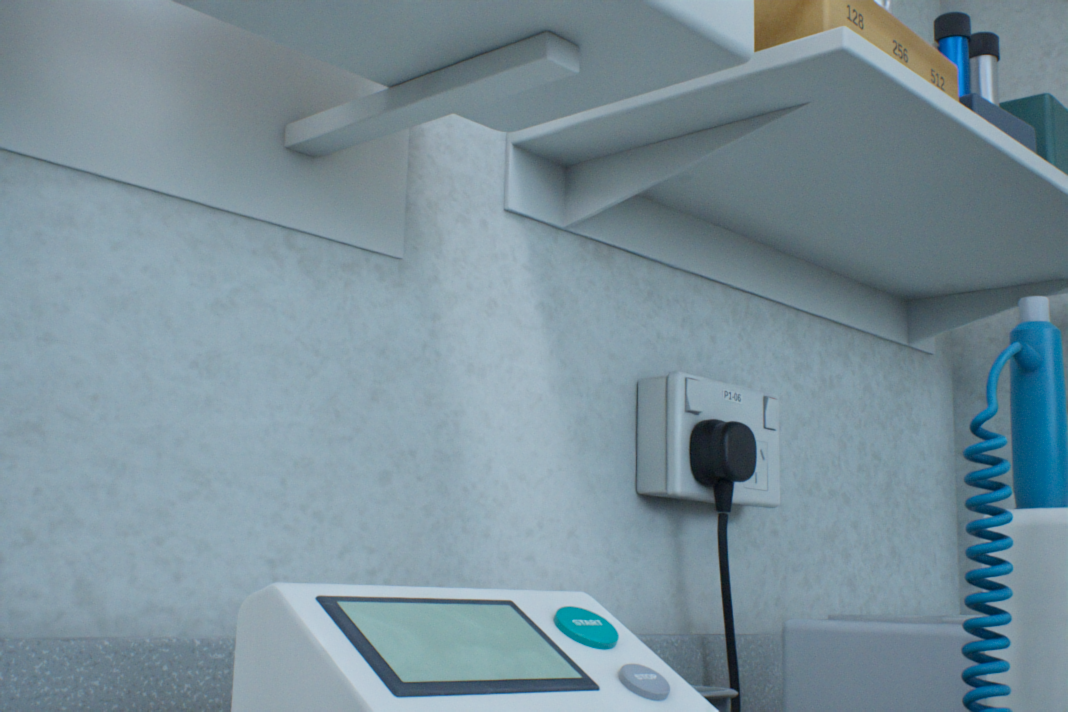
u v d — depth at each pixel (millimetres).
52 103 533
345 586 407
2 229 513
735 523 873
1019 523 420
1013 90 1151
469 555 685
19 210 520
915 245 921
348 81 654
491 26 508
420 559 659
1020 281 1014
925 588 1069
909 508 1062
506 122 611
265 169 610
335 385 630
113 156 551
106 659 508
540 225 756
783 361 940
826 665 582
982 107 762
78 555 523
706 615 837
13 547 503
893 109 669
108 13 557
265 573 589
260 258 605
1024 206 824
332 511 621
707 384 805
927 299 1077
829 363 990
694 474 783
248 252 600
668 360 836
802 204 833
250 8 498
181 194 574
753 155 744
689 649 790
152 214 565
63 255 532
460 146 713
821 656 585
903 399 1075
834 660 581
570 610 444
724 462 769
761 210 849
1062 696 401
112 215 550
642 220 824
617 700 400
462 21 504
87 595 524
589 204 754
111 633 530
